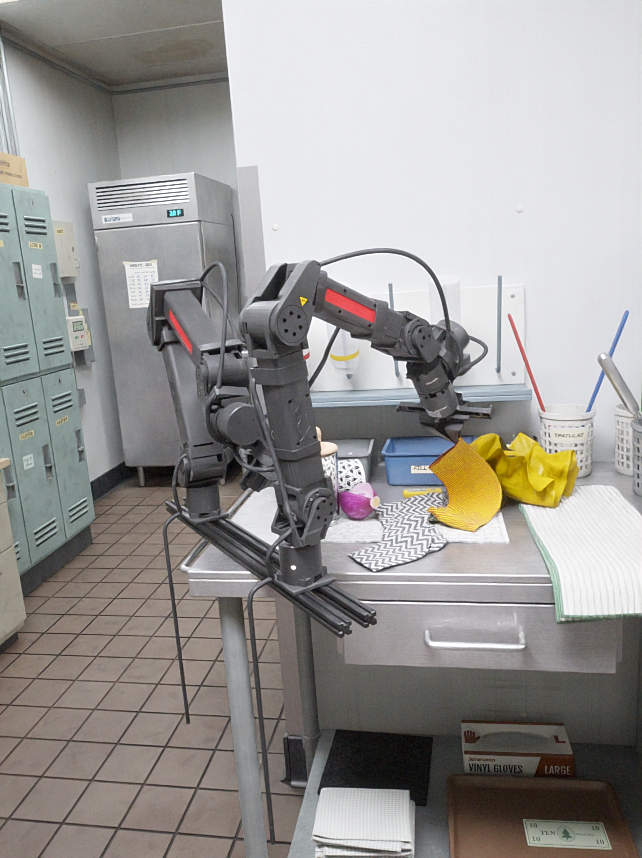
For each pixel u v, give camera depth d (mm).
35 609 3052
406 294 1549
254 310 909
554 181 1459
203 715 2227
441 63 1448
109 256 4387
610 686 1685
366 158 1516
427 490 1392
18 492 3108
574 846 1345
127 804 1863
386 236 1545
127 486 4832
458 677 1752
